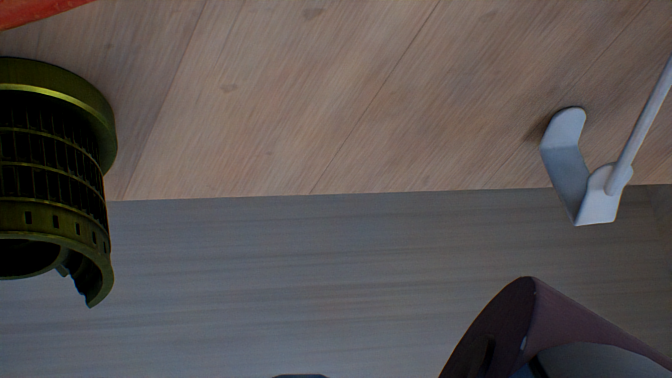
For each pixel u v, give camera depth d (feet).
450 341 3.890
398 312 3.881
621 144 2.250
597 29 1.895
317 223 3.923
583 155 2.263
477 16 1.810
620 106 2.123
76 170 1.740
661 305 4.142
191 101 1.883
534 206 4.157
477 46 1.881
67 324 3.592
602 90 2.064
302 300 3.812
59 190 1.697
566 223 4.165
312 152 2.084
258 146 2.036
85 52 1.726
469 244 4.038
